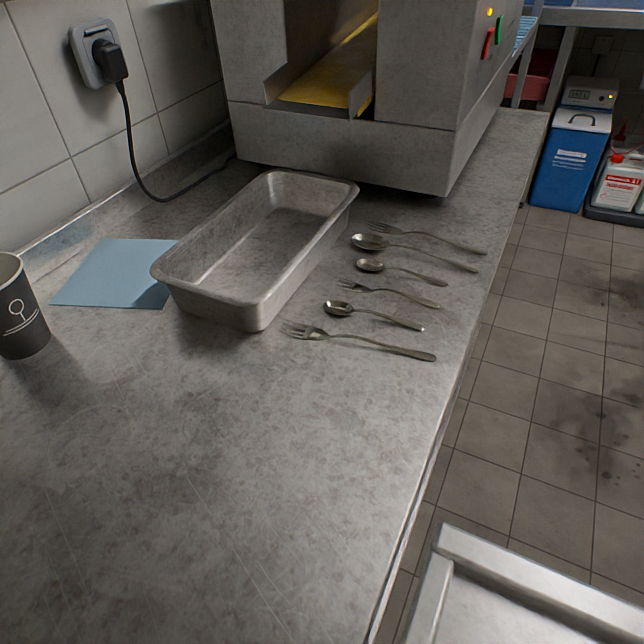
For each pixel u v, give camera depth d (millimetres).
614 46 2375
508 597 357
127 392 520
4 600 370
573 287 1953
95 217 738
